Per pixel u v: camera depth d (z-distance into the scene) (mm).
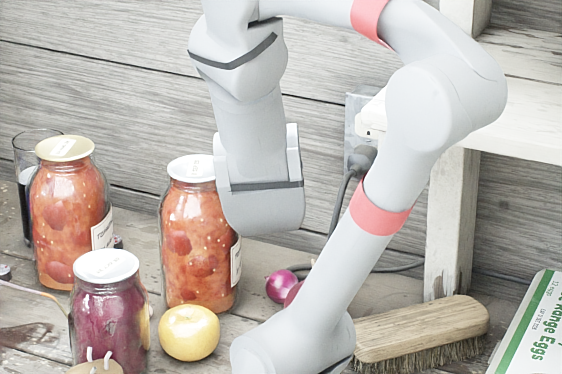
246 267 1584
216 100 1193
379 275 1568
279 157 1251
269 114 1204
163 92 1655
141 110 1682
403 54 1026
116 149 1726
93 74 1692
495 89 991
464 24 1335
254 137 1218
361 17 1015
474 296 1526
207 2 1123
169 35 1615
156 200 1731
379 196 1062
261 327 1222
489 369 1278
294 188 1274
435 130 971
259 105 1187
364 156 1480
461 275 1485
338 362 1289
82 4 1654
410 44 1014
